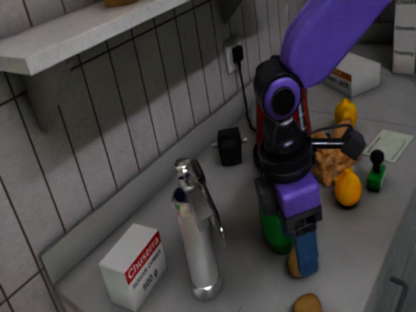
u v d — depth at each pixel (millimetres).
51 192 816
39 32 664
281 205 471
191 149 1130
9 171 739
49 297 850
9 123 726
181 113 1092
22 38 651
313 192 460
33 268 810
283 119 440
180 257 827
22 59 526
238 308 693
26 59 522
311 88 1374
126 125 944
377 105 1179
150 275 760
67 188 843
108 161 920
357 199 820
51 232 829
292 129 444
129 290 709
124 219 968
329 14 393
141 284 737
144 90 974
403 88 1233
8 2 692
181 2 731
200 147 1161
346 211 836
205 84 1157
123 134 941
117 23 626
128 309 743
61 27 659
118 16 630
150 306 738
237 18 1230
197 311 707
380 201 839
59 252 837
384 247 736
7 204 746
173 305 729
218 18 1156
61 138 814
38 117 755
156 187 1040
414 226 960
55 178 817
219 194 980
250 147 1133
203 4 1095
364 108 1181
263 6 1336
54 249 826
